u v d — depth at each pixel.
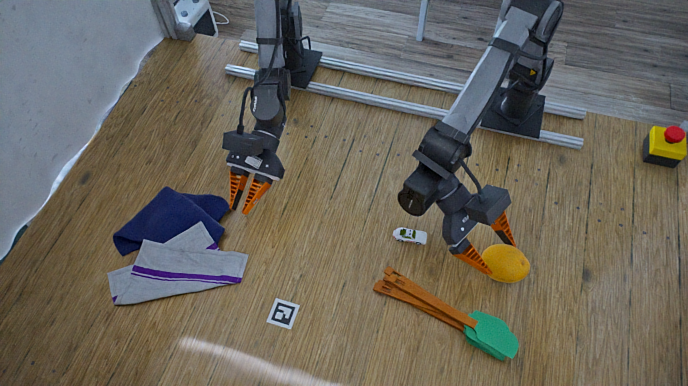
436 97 1.324
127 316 1.047
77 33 1.174
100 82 1.289
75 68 1.207
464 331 0.989
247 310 1.043
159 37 1.472
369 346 0.994
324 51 2.554
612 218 1.119
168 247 1.089
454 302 1.034
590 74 2.398
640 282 1.039
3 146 1.056
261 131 1.070
